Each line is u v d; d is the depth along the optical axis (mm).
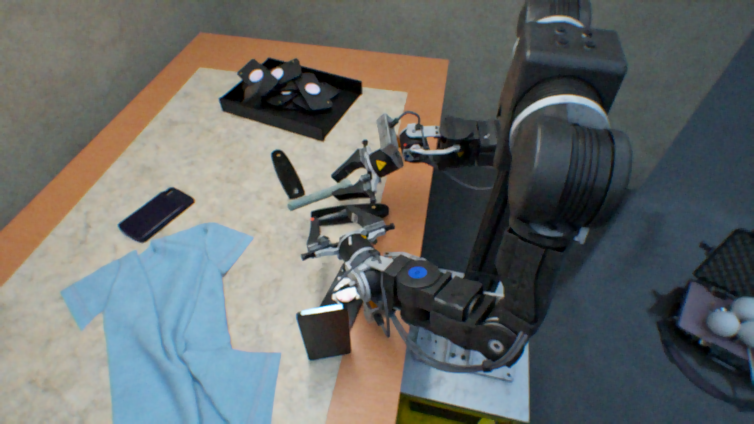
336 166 1032
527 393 957
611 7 1482
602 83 447
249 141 1089
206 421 644
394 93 1248
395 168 823
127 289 781
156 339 699
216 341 721
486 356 520
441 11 1613
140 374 689
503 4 1548
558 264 432
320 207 942
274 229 898
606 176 369
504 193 623
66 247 856
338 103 1201
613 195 371
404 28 1694
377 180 826
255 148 1071
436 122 1163
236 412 640
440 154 826
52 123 1086
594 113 419
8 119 975
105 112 1248
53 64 1061
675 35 1507
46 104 1061
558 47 453
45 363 700
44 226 894
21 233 881
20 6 959
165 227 896
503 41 1651
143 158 1038
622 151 370
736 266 1561
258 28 1829
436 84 1290
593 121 425
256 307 776
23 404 657
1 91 950
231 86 1255
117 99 1285
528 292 458
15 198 1024
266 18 1786
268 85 1155
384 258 634
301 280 816
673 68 1594
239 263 839
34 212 919
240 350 713
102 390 673
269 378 689
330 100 1210
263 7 1751
